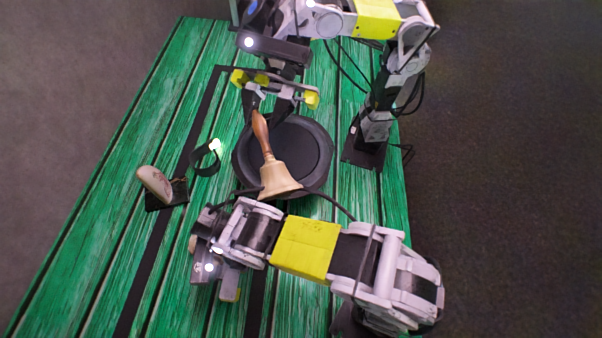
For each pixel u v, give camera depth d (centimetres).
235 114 85.1
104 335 54.6
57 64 80.7
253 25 42.5
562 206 158.2
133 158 75.4
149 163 74.8
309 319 57.9
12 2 67.0
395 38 46.6
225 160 76.5
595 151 180.1
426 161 169.3
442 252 141.1
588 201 160.7
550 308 130.1
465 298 130.5
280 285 60.9
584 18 262.5
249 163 62.1
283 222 35.4
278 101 44.5
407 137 178.1
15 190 73.4
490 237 146.5
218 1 197.7
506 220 152.0
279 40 40.2
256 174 60.2
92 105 95.6
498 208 155.5
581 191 164.0
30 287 58.2
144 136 79.2
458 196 158.1
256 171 61.0
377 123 66.8
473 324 125.0
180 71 93.5
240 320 57.1
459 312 127.3
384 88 57.9
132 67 114.0
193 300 58.6
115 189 70.5
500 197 159.1
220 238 37.1
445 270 136.6
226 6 215.3
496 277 136.1
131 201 69.1
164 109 84.7
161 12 129.5
